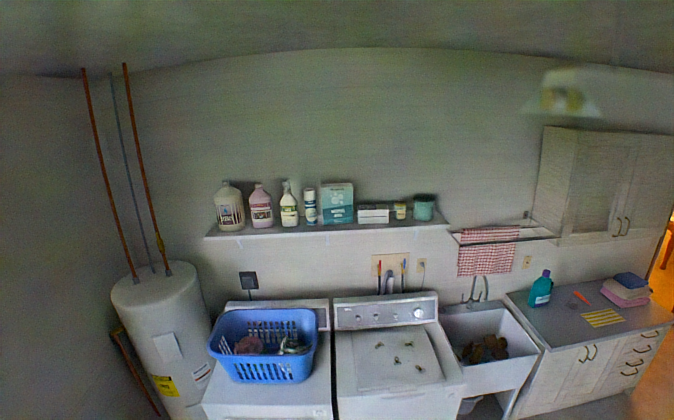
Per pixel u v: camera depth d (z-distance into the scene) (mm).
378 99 1645
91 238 1502
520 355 1806
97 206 1565
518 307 1964
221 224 1658
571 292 2044
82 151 1442
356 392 1434
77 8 568
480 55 1561
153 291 1500
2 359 898
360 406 1445
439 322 1981
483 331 2103
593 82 508
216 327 1549
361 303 1901
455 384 1426
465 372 1609
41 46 756
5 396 878
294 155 1743
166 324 1479
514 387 1726
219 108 1626
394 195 1850
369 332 1844
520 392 1854
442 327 1932
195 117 1635
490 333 2113
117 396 1535
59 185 1280
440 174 1811
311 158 1753
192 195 1802
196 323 1643
